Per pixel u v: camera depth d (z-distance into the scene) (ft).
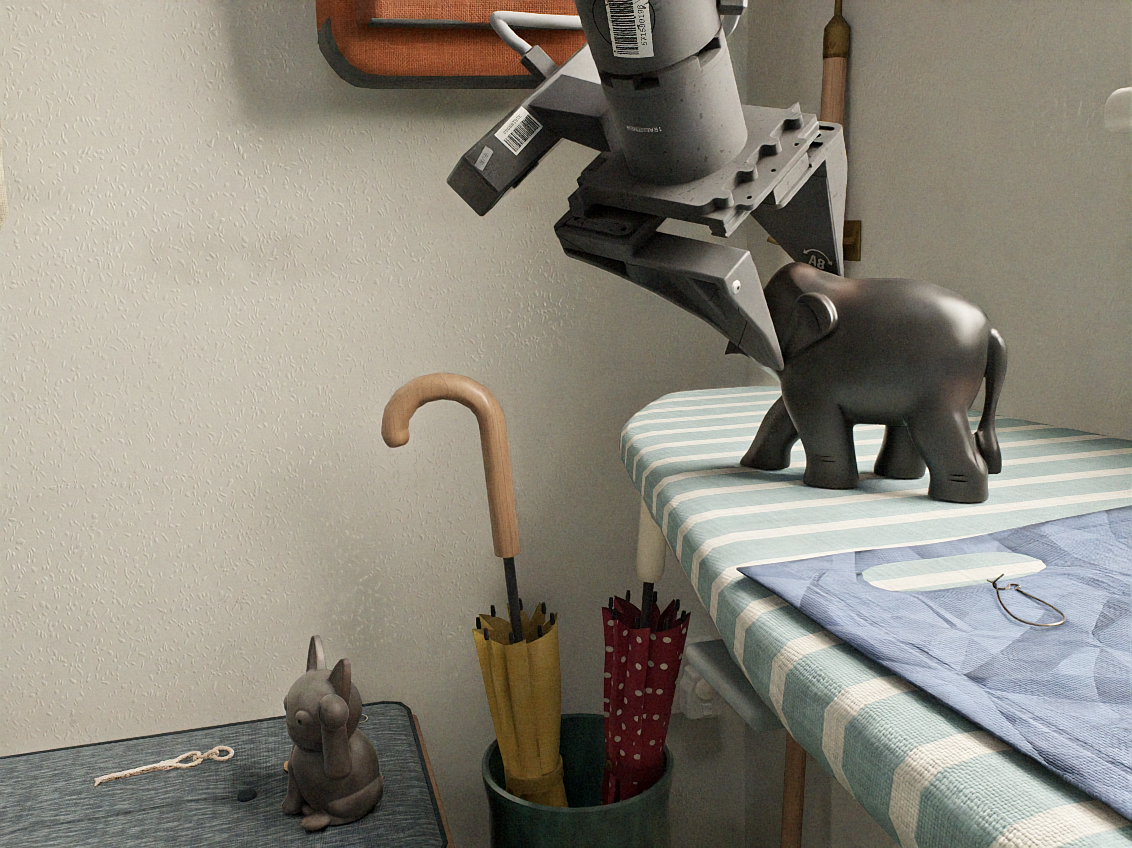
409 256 3.857
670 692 3.598
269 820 3.145
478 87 3.510
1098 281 2.411
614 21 1.378
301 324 3.800
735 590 1.270
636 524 4.289
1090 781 0.789
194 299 3.689
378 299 3.856
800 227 1.720
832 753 0.978
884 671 1.013
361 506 3.977
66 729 3.838
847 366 1.623
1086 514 1.468
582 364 4.106
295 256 3.752
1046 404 2.609
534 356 4.050
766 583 1.227
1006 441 1.990
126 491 3.744
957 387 1.568
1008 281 2.708
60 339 3.599
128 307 3.637
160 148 3.574
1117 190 2.335
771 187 1.508
